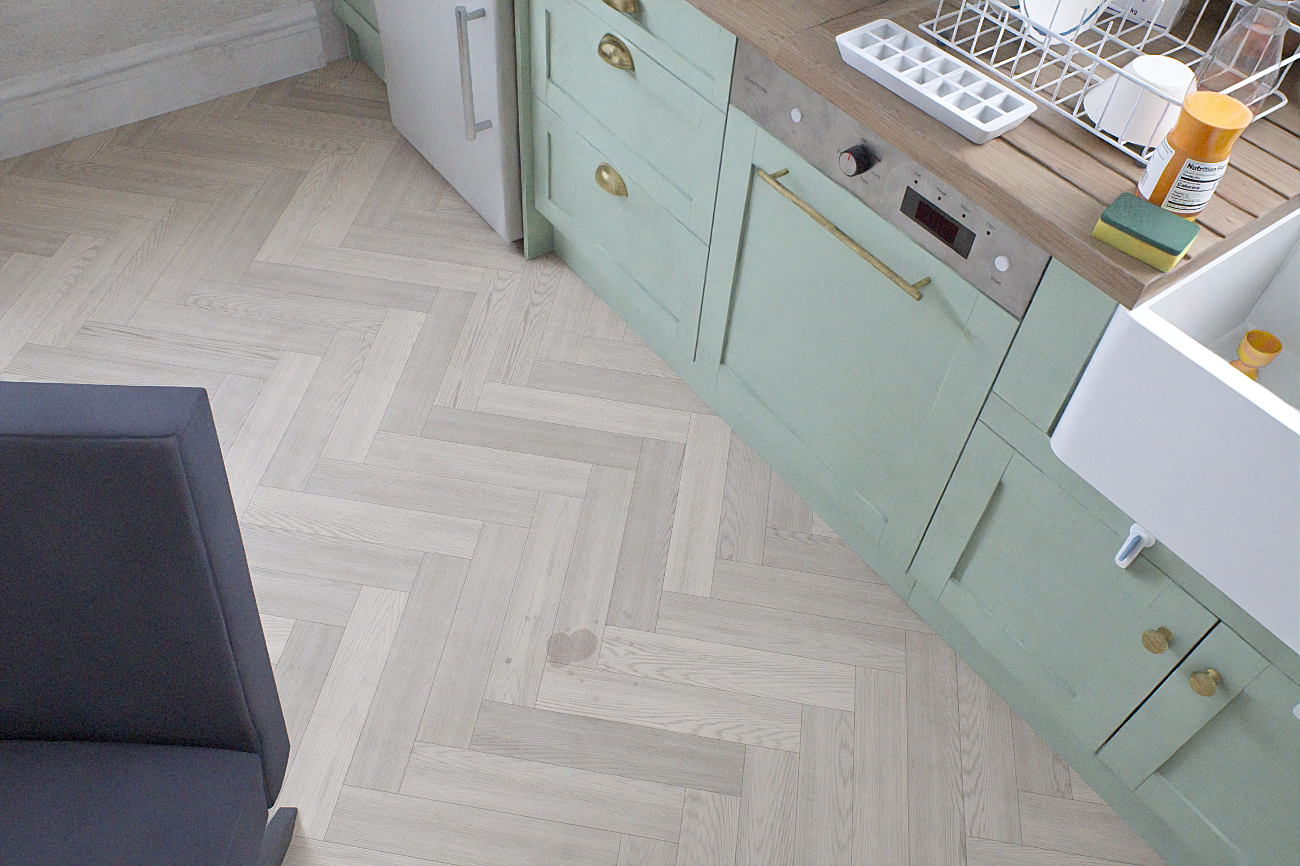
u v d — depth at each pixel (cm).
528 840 159.9
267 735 135.4
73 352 221.3
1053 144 131.0
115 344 223.5
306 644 179.5
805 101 149.1
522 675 178.0
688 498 205.0
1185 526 123.0
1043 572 151.5
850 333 164.5
